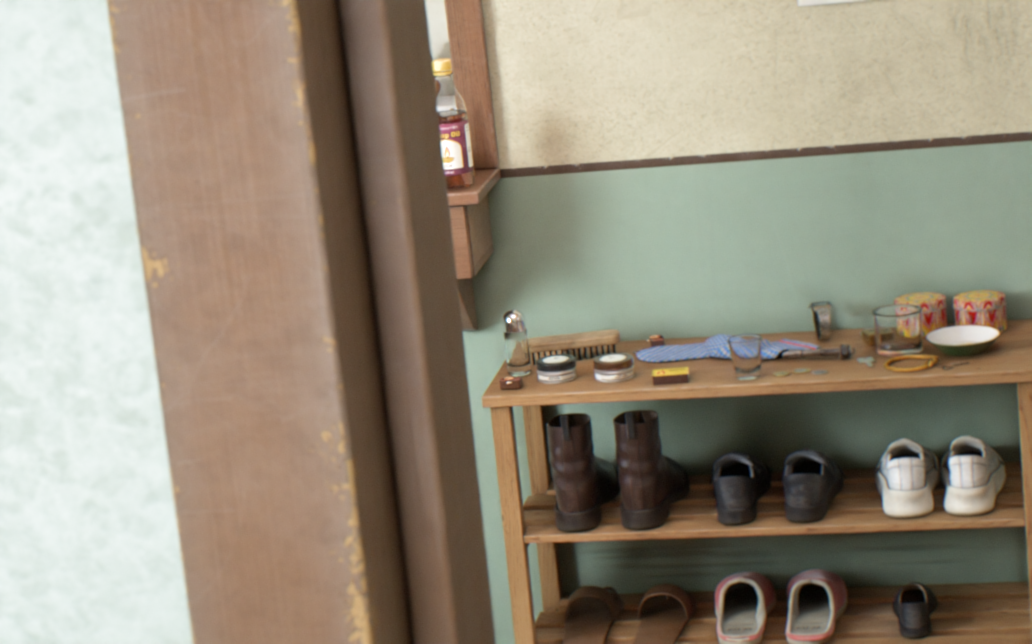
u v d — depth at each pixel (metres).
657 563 4.360
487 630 0.759
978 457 3.919
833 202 4.145
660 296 4.261
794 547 4.285
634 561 4.371
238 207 0.618
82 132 0.635
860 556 4.255
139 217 0.626
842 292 4.171
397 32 0.645
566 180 4.266
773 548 4.295
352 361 0.631
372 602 0.635
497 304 4.345
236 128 0.614
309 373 0.622
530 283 4.321
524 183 4.288
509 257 4.322
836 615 4.121
